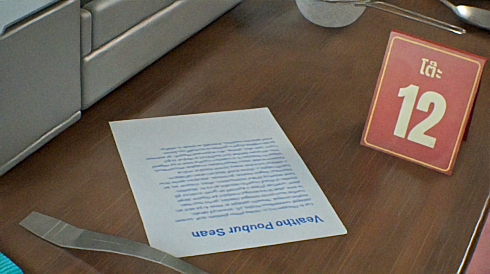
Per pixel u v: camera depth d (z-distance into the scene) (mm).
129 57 484
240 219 410
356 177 453
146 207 411
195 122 487
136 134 469
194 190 427
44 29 395
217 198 423
